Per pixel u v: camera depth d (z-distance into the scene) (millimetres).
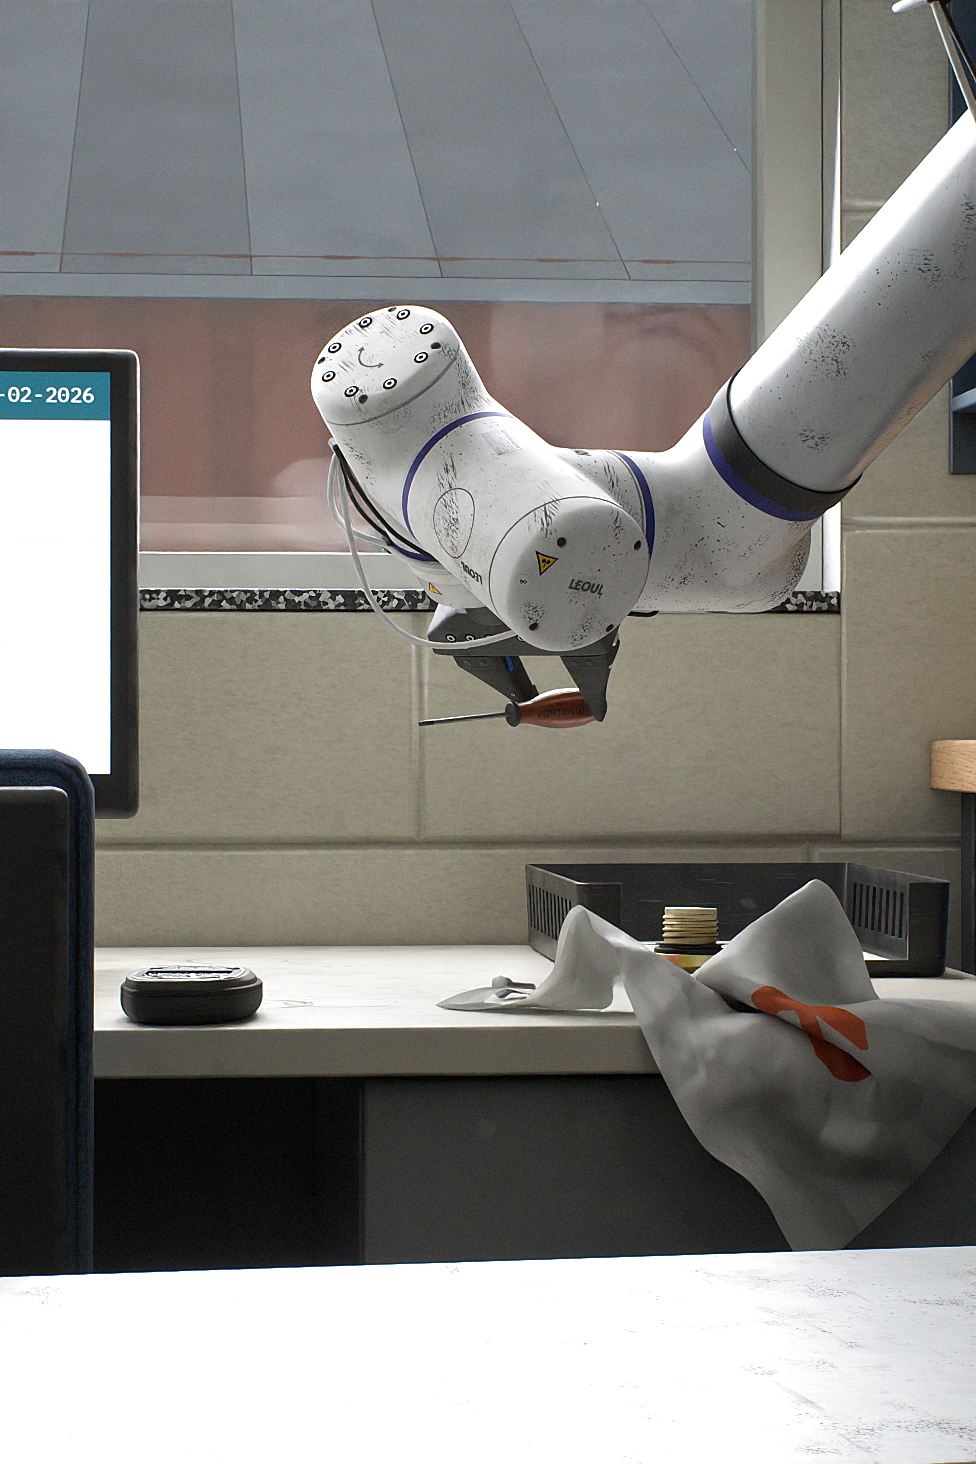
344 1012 2000
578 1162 1941
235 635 2634
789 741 2675
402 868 2646
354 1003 2067
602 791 2661
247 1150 2559
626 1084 1944
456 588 2216
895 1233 1958
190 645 2631
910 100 2686
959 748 2581
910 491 2685
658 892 2612
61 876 1793
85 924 1826
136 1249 2551
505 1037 1905
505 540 2026
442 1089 1934
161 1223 2553
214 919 2632
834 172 2703
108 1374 1326
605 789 2661
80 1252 1840
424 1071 1901
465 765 2651
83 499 2372
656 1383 1307
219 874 2633
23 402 2369
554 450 2091
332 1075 1897
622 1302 1494
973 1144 1963
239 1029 1892
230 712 2633
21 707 2368
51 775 1817
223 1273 1575
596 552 2029
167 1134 2554
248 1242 2559
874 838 2684
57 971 1796
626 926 2609
